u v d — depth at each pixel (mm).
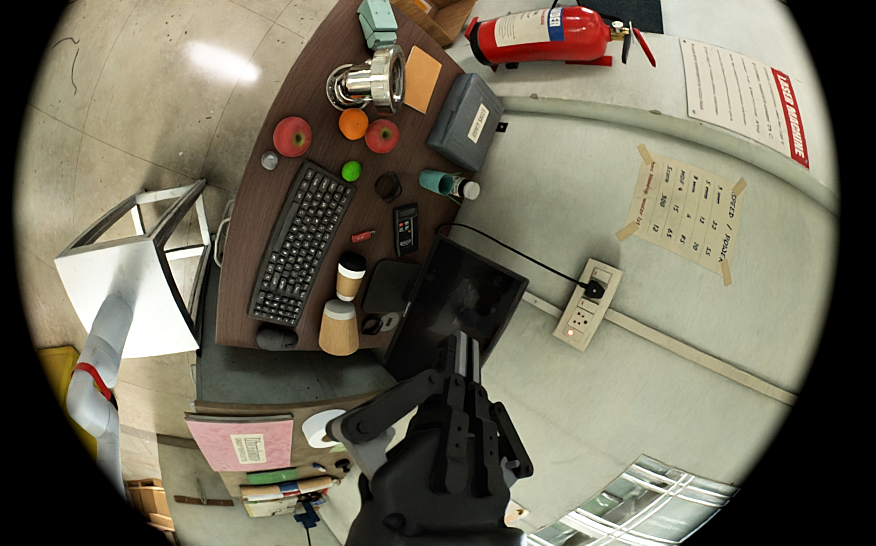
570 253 491
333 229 471
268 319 420
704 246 261
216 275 707
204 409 243
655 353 280
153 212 599
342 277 486
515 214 620
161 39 383
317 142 415
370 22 348
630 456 195
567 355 418
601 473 215
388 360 549
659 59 320
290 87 347
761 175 143
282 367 524
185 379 744
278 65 826
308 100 377
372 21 343
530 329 500
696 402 150
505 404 464
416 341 509
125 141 416
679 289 286
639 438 208
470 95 537
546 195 571
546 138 607
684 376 205
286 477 422
